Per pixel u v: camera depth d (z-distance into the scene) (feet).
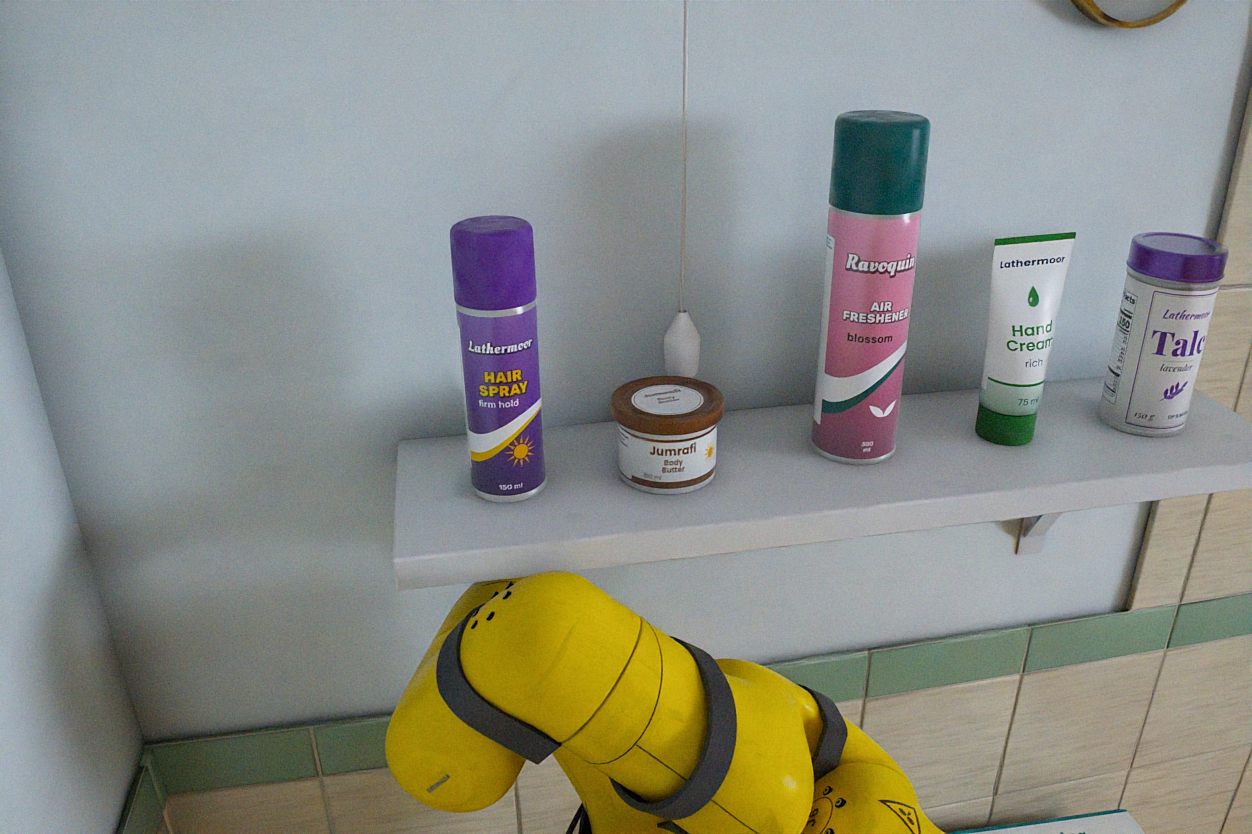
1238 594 2.935
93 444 2.064
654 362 2.243
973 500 1.967
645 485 1.968
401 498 1.961
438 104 1.916
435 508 1.925
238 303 2.001
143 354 2.006
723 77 2.002
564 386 2.225
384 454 2.208
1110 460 2.089
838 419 2.052
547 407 2.238
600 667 1.592
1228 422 2.254
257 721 2.447
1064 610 2.839
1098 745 3.089
